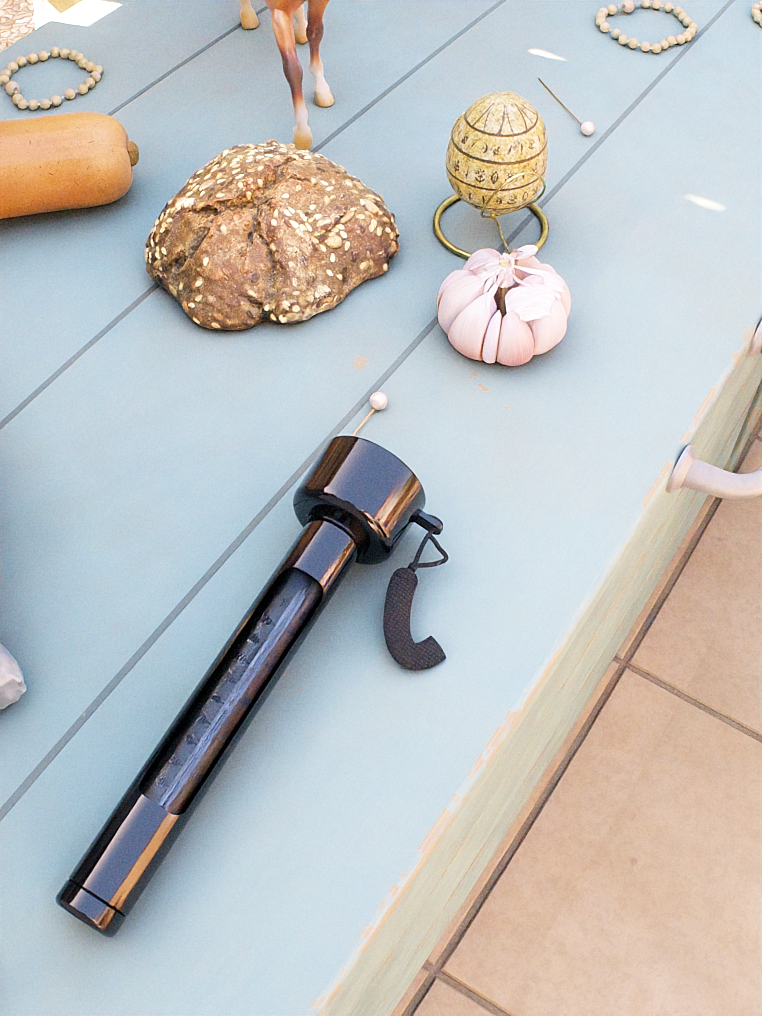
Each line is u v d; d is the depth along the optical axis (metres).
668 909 0.827
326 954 0.311
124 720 0.356
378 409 0.434
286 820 0.336
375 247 0.474
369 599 0.384
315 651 0.372
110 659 0.370
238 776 0.344
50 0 0.743
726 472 0.424
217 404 0.439
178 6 0.641
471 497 0.410
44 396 0.443
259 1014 0.300
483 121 0.443
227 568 0.392
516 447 0.425
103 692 0.362
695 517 0.984
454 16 0.629
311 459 0.421
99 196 0.498
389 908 0.320
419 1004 0.787
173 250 0.460
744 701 0.936
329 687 0.363
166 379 0.447
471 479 0.416
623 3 0.630
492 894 0.837
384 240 0.476
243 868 0.326
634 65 0.597
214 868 0.326
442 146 0.545
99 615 0.380
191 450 0.425
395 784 0.343
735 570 1.018
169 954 0.310
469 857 0.651
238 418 0.434
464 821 0.537
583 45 0.610
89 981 0.305
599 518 0.405
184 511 0.407
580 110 0.567
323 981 0.306
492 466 0.419
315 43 0.541
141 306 0.474
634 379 0.447
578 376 0.448
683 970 0.798
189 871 0.326
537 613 0.380
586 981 0.795
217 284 0.453
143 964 0.308
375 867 0.327
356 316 0.469
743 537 1.041
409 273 0.486
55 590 0.386
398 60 0.597
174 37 0.617
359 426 0.429
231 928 0.315
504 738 0.355
